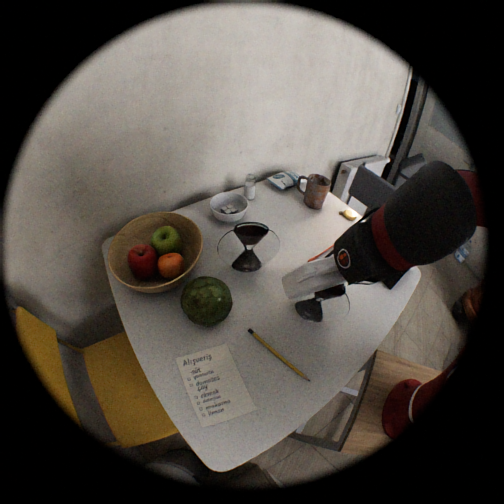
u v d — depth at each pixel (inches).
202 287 14.47
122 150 17.65
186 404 12.12
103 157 16.74
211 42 14.24
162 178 22.80
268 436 10.79
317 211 27.72
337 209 28.55
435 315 47.98
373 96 33.52
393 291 19.71
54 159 13.08
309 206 27.89
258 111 23.77
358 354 15.21
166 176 22.96
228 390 13.18
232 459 9.34
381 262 8.29
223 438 10.54
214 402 12.44
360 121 37.11
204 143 22.98
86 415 18.42
